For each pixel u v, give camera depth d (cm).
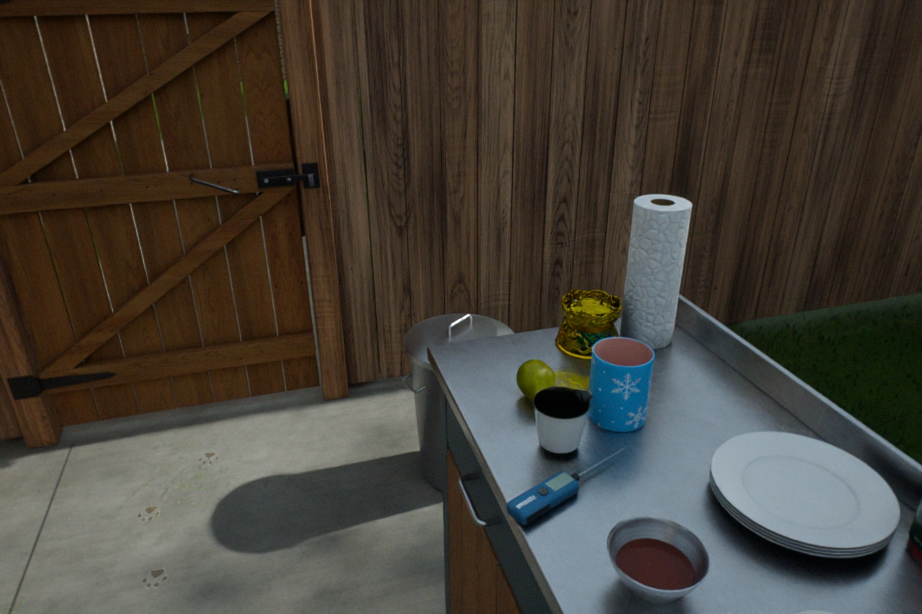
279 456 244.4
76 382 243.9
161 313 246.2
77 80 208.1
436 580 193.0
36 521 216.0
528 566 92.9
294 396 279.8
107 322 238.5
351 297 265.9
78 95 209.9
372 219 254.6
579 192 274.8
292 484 230.7
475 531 120.9
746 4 260.6
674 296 126.0
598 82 257.2
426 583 192.1
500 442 104.1
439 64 238.4
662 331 128.2
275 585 192.0
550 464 99.2
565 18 243.4
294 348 263.0
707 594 78.0
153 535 210.0
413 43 232.2
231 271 247.0
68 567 198.8
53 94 207.9
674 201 122.4
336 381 274.0
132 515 218.0
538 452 101.7
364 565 198.3
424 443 222.1
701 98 272.3
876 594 77.7
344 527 212.2
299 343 262.7
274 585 192.0
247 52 218.1
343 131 238.1
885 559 82.4
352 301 266.7
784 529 82.8
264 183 231.3
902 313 339.9
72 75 207.2
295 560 200.3
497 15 236.3
